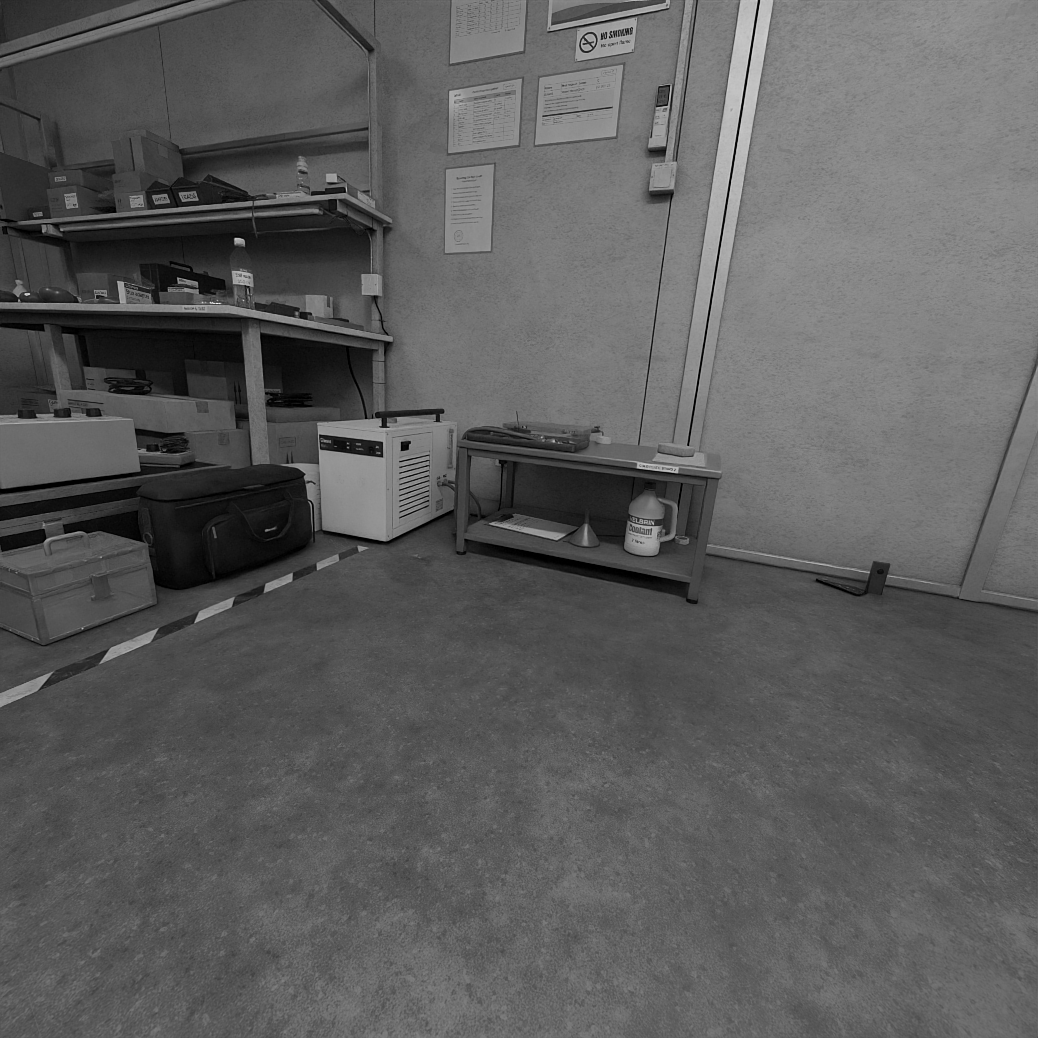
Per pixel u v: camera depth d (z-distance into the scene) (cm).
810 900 61.9
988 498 158.9
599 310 190.5
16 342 320.2
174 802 69.4
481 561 170.9
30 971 49.4
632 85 169.6
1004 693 111.7
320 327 183.5
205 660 102.9
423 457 195.1
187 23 230.0
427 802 72.3
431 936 55.0
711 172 166.8
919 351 156.9
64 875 58.6
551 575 162.7
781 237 163.6
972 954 57.0
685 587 160.5
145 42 241.4
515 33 179.3
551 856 65.3
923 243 150.6
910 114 145.2
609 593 151.5
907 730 96.3
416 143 202.4
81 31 193.2
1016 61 134.8
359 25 182.4
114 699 89.3
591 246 186.3
